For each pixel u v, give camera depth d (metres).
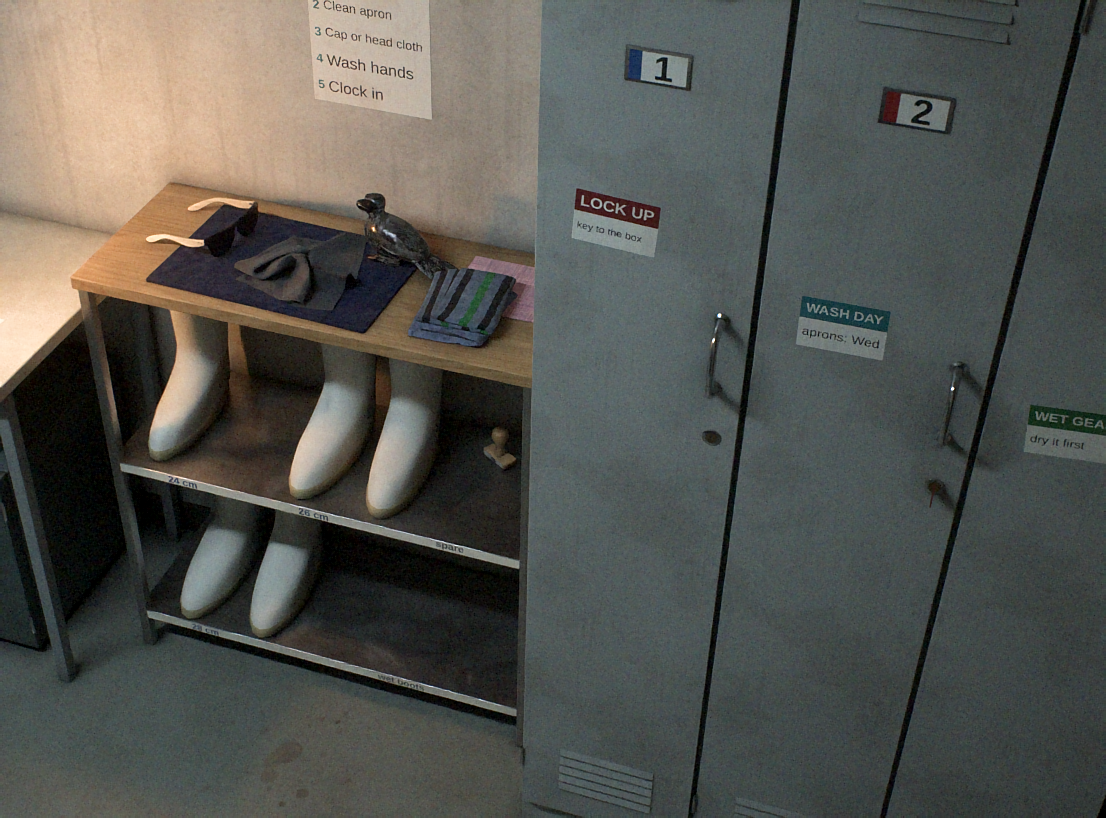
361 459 2.883
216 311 2.552
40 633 3.100
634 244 2.009
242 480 2.829
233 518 3.123
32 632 3.072
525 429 2.503
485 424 2.974
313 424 2.831
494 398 2.929
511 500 2.805
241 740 2.967
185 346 2.876
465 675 2.978
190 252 2.670
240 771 2.910
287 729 2.991
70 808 2.835
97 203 2.956
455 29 2.502
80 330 3.169
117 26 2.704
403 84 2.591
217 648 3.150
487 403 2.942
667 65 1.847
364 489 2.818
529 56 2.489
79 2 2.700
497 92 2.545
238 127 2.749
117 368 3.163
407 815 2.842
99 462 3.175
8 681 3.068
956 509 2.114
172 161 2.840
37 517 2.821
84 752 2.935
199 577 3.078
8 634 3.109
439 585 3.166
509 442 2.933
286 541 3.095
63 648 3.012
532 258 2.690
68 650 3.032
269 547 3.109
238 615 3.086
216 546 3.114
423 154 2.661
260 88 2.686
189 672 3.098
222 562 3.099
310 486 2.781
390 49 2.560
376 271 2.638
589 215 2.004
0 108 2.894
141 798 2.856
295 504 2.782
